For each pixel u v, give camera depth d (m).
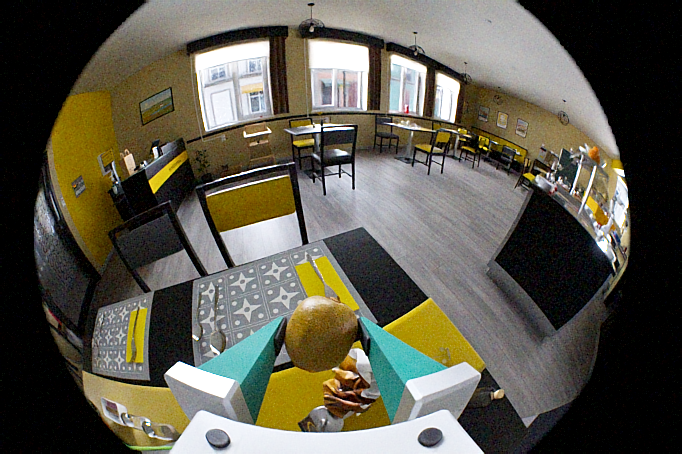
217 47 1.526
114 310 0.247
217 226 0.710
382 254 0.463
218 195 0.651
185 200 2.311
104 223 1.281
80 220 0.702
